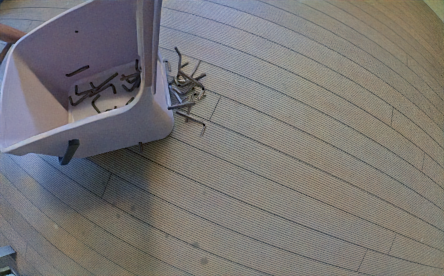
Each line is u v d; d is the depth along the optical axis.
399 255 0.346
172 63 0.408
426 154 0.379
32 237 0.356
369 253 0.350
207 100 0.396
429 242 0.345
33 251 0.351
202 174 0.377
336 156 0.380
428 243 0.345
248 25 0.421
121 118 0.209
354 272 0.345
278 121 0.390
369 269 0.345
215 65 0.407
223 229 0.363
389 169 0.375
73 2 0.447
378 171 0.375
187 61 0.401
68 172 0.378
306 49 0.413
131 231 0.363
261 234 0.362
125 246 0.358
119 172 0.378
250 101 0.396
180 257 0.356
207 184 0.375
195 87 0.400
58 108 0.353
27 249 0.351
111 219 0.366
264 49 0.412
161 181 0.376
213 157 0.381
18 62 0.238
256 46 0.413
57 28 0.239
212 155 0.382
